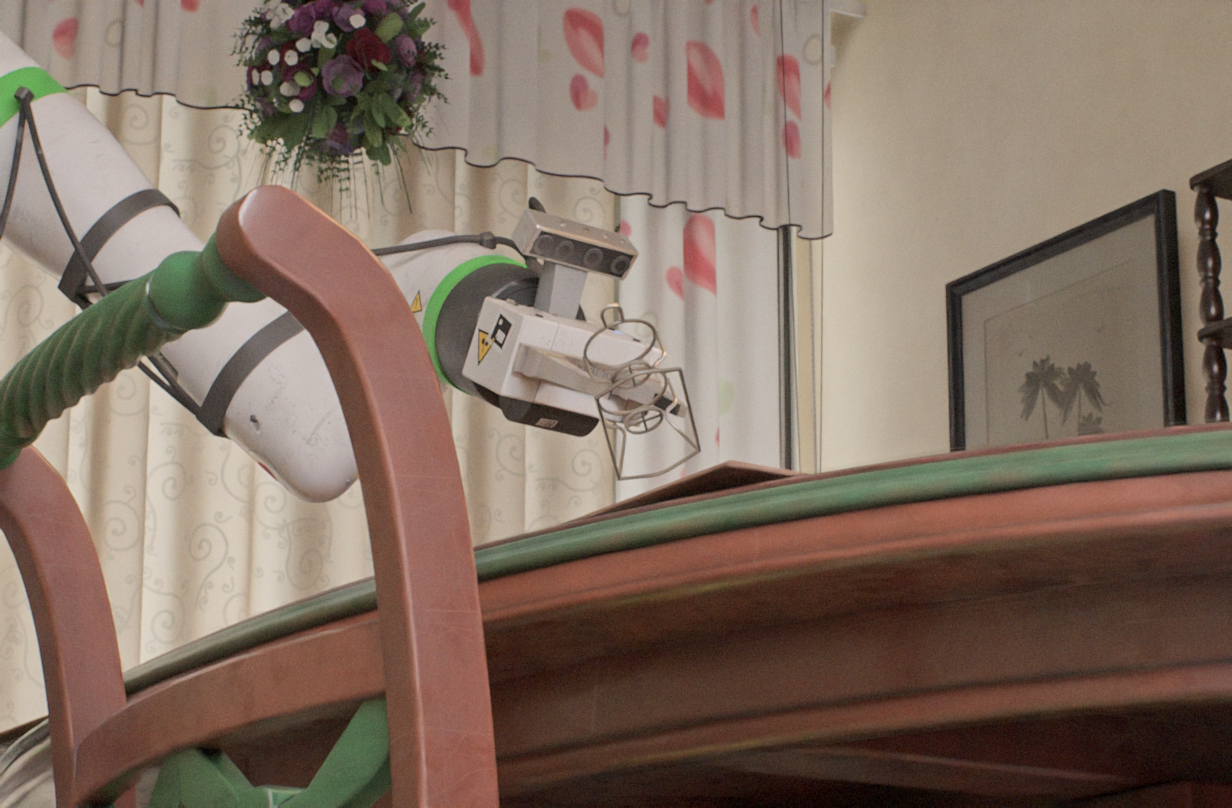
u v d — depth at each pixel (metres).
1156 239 4.359
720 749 1.505
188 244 2.461
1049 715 1.423
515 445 4.605
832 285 5.064
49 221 2.459
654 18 4.855
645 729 1.538
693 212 4.811
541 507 4.707
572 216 4.784
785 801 1.979
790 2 4.992
